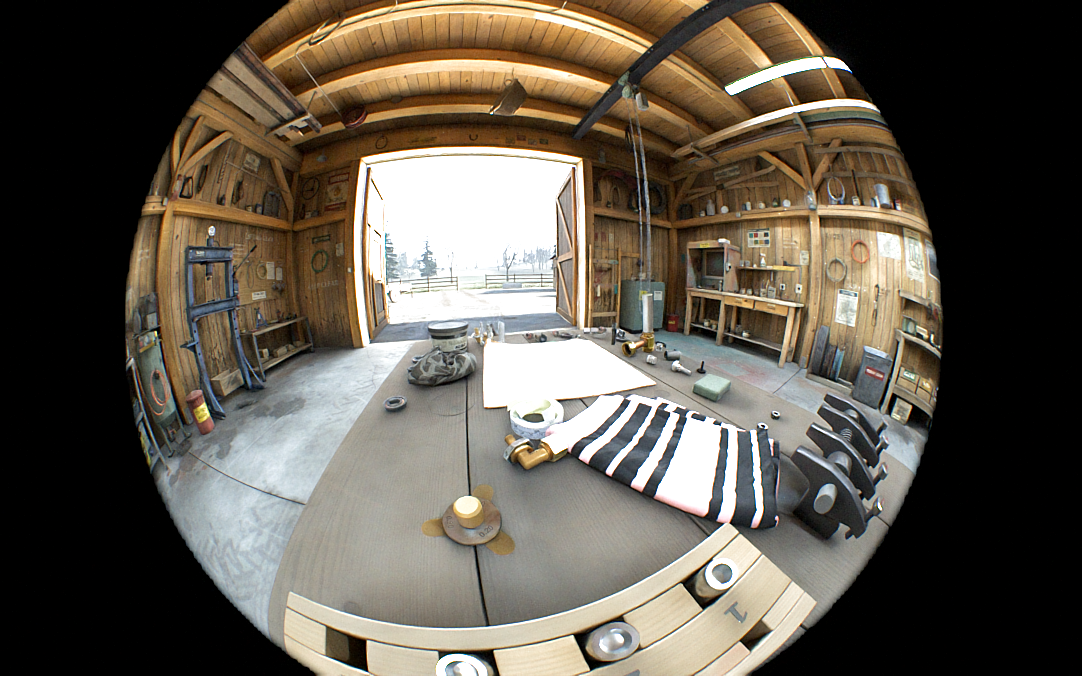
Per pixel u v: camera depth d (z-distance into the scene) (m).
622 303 4.018
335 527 0.089
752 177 2.073
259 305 1.836
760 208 2.158
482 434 0.230
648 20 0.675
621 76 1.530
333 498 0.113
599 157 3.284
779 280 2.179
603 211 3.677
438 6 0.505
